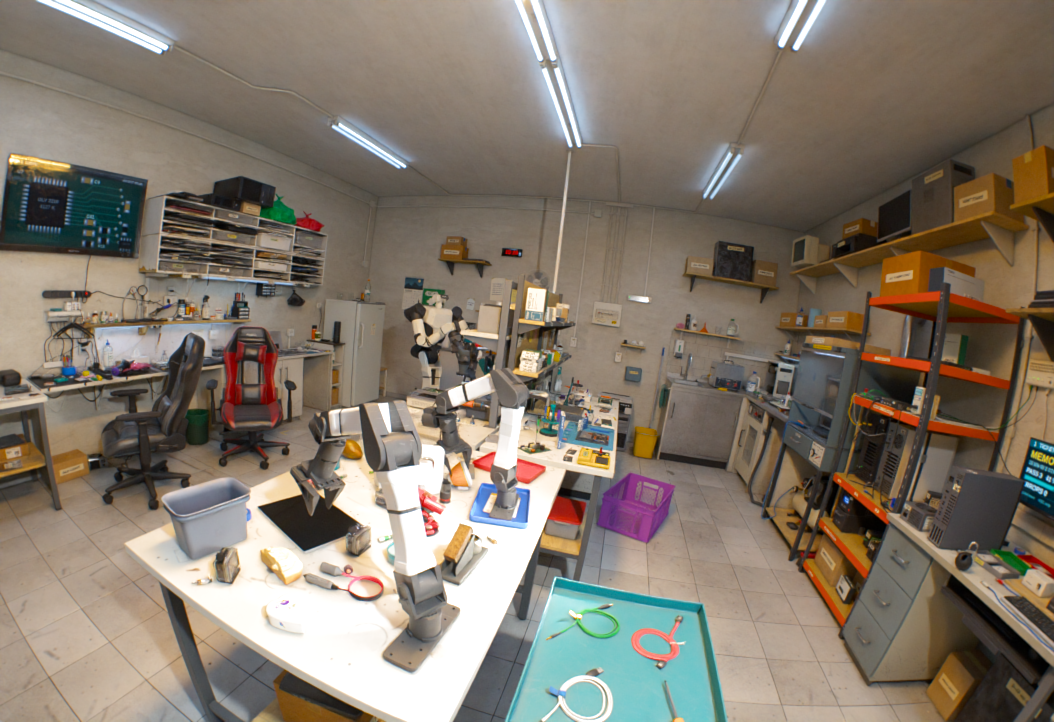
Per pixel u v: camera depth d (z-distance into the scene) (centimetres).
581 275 496.6
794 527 264.1
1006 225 113.9
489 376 125.9
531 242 509.7
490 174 427.4
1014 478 92.5
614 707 58.3
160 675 100.2
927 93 121.0
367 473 143.5
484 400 240.0
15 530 130.9
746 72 167.7
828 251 346.2
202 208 270.7
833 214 330.1
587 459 184.5
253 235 335.9
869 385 210.3
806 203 325.9
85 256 206.2
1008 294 122.8
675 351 468.4
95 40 130.3
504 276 524.7
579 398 311.5
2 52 100.7
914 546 119.8
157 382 286.8
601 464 183.4
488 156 371.4
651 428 495.5
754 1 115.8
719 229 443.9
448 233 538.7
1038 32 51.1
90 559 140.3
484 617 79.0
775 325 438.2
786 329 420.8
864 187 250.5
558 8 150.7
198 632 127.4
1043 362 97.7
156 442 206.1
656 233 466.1
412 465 73.1
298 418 428.6
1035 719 46.8
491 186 473.5
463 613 79.4
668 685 63.1
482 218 523.4
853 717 104.8
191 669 81.5
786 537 250.8
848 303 306.7
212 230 290.8
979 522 97.9
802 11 108.2
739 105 202.2
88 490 194.6
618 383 500.8
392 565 92.7
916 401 145.3
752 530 282.9
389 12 159.3
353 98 257.4
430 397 255.9
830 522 208.5
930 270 141.2
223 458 283.6
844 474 207.8
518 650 158.3
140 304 260.6
